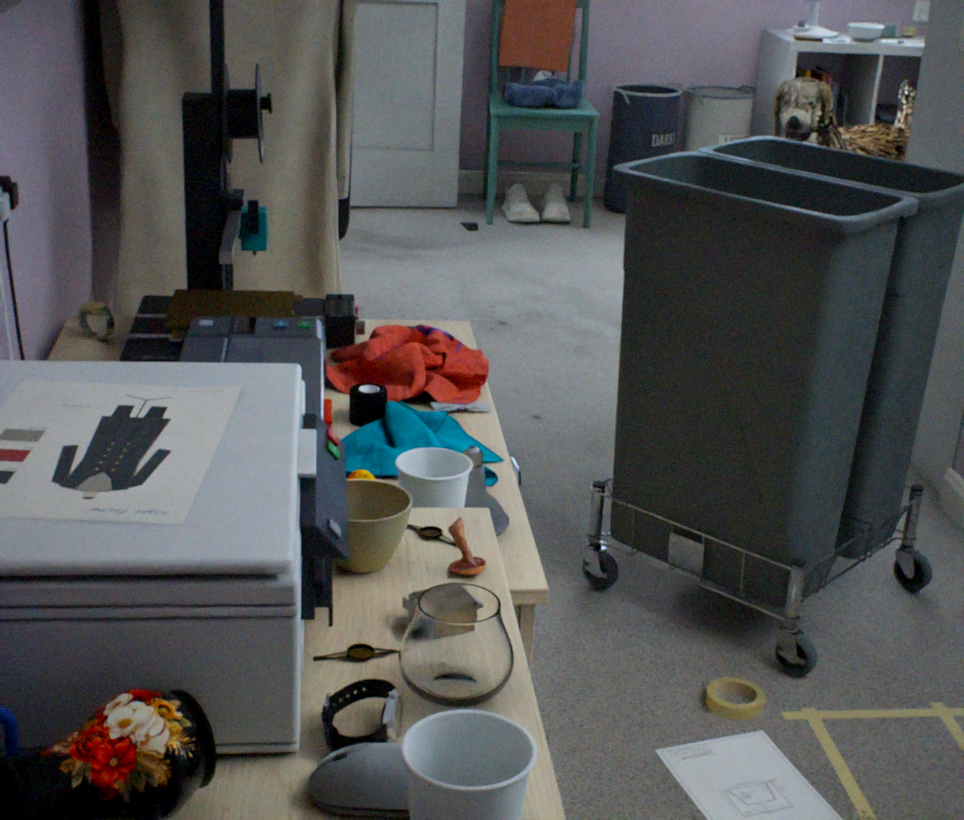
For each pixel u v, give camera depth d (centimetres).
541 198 623.0
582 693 262.4
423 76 575.2
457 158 588.6
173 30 271.3
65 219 257.8
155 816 101.6
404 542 151.7
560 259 533.8
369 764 109.2
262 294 237.0
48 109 241.0
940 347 353.0
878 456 283.4
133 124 274.6
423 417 212.5
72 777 99.7
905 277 267.8
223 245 216.9
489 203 572.5
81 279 275.6
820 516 269.5
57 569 106.9
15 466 121.6
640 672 270.1
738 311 258.0
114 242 319.8
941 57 353.5
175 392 139.3
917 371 283.1
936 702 265.9
